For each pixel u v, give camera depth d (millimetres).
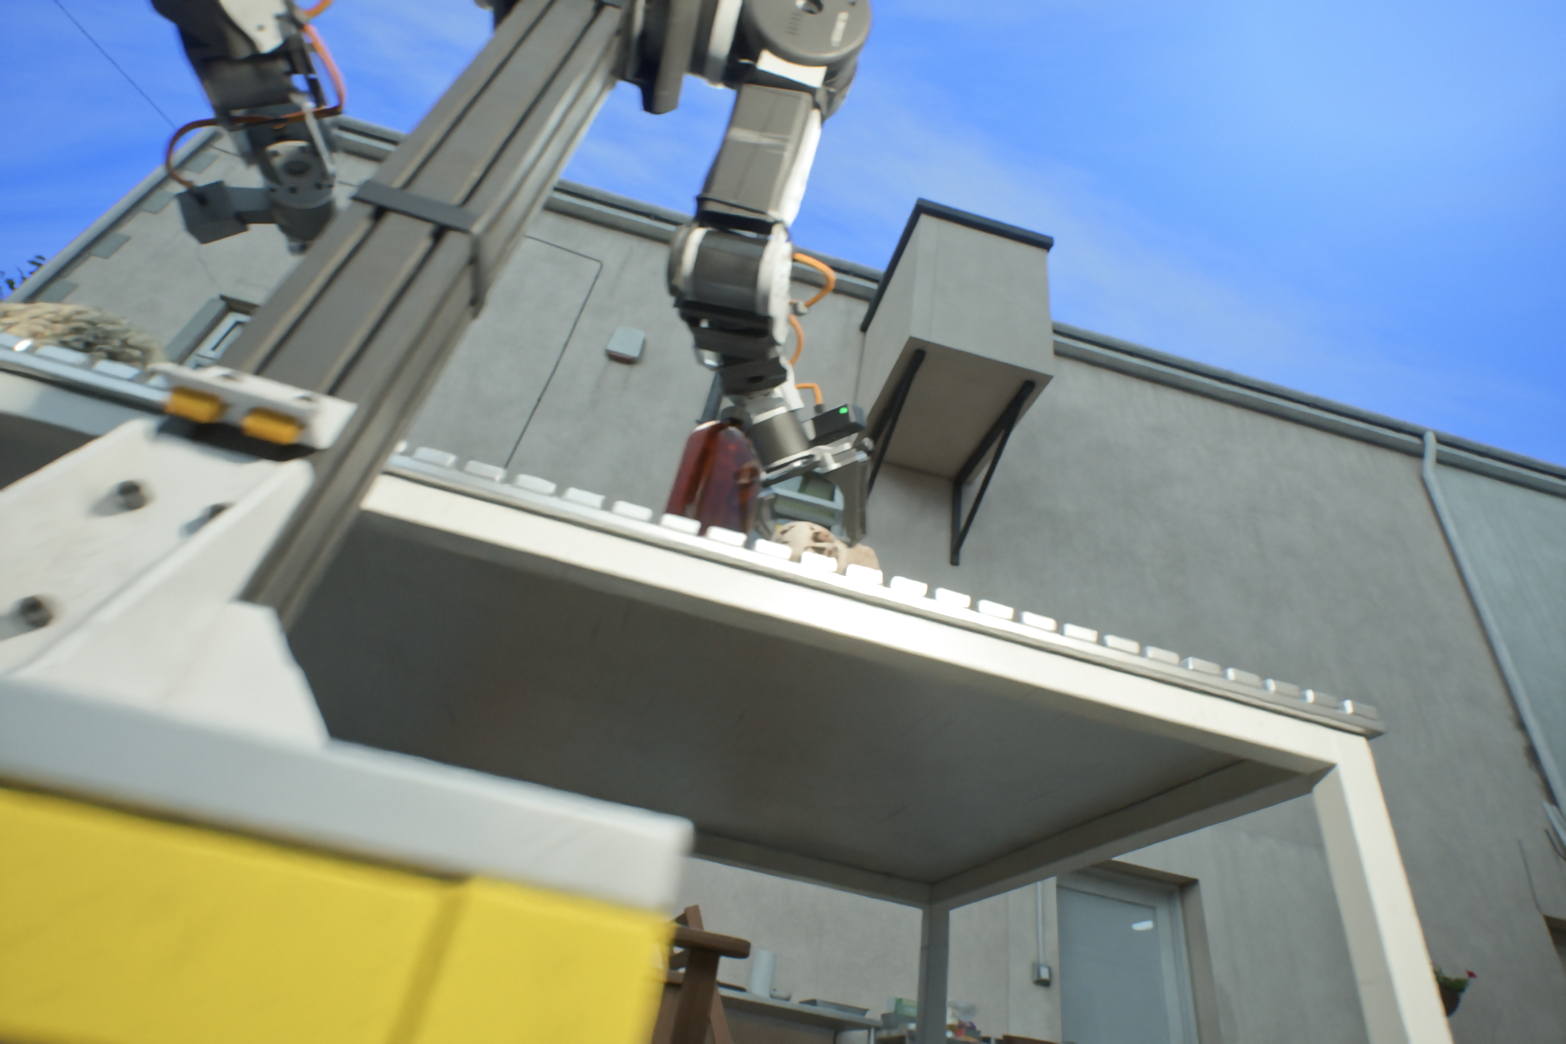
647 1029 4100
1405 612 6984
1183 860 5247
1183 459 7480
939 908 1209
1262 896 5226
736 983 4302
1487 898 5581
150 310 5906
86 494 287
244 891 128
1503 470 8304
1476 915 5489
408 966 128
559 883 138
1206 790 750
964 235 6399
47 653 213
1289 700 636
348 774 140
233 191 714
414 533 559
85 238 6038
